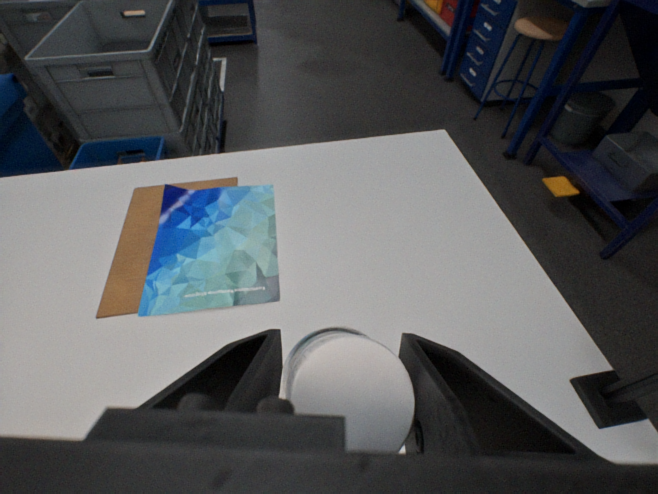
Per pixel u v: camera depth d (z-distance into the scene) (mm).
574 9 1571
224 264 556
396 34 3484
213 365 75
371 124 2434
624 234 1527
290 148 764
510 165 2122
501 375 443
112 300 516
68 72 1115
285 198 660
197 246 581
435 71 2948
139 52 1092
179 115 1328
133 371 452
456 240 588
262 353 75
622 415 400
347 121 2463
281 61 3113
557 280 1583
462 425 50
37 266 564
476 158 2170
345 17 3816
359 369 74
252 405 62
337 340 76
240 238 592
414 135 790
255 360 71
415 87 2771
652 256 1664
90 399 430
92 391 437
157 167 726
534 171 2082
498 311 501
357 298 518
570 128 2170
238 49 3295
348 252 574
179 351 469
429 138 781
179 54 1455
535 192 1963
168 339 480
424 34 3475
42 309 513
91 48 1456
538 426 63
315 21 3748
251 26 3219
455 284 532
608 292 1539
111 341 479
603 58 2204
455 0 2664
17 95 1032
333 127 2416
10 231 614
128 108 1228
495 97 2496
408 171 707
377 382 74
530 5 2038
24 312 510
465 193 663
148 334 485
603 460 56
